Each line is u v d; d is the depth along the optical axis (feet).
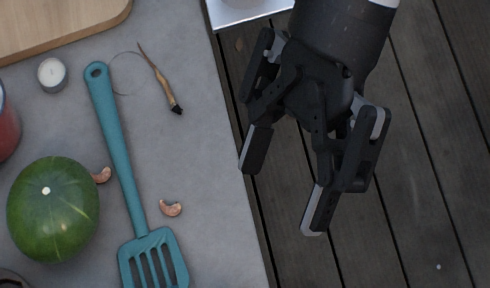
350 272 6.432
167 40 3.797
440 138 6.830
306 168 6.779
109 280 3.376
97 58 3.776
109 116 3.584
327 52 2.042
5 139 3.495
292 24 2.104
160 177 3.539
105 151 3.597
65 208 3.215
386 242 6.513
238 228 3.437
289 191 6.709
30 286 3.301
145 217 3.473
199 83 3.705
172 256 3.357
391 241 6.514
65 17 3.788
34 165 3.307
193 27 3.818
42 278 3.391
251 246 3.405
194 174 3.538
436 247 6.480
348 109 2.086
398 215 6.592
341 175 2.064
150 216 3.474
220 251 3.403
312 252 6.506
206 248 3.410
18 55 3.750
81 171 3.322
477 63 7.081
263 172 6.782
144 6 3.872
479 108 6.919
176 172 3.545
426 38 7.194
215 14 3.791
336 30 2.025
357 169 2.110
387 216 6.620
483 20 7.239
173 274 3.374
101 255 3.418
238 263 3.380
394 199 6.645
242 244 3.410
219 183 3.518
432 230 6.533
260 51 2.300
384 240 6.519
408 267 6.428
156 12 3.857
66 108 3.685
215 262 3.386
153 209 3.485
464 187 6.659
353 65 2.057
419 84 7.028
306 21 2.059
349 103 2.076
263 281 3.347
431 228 6.540
